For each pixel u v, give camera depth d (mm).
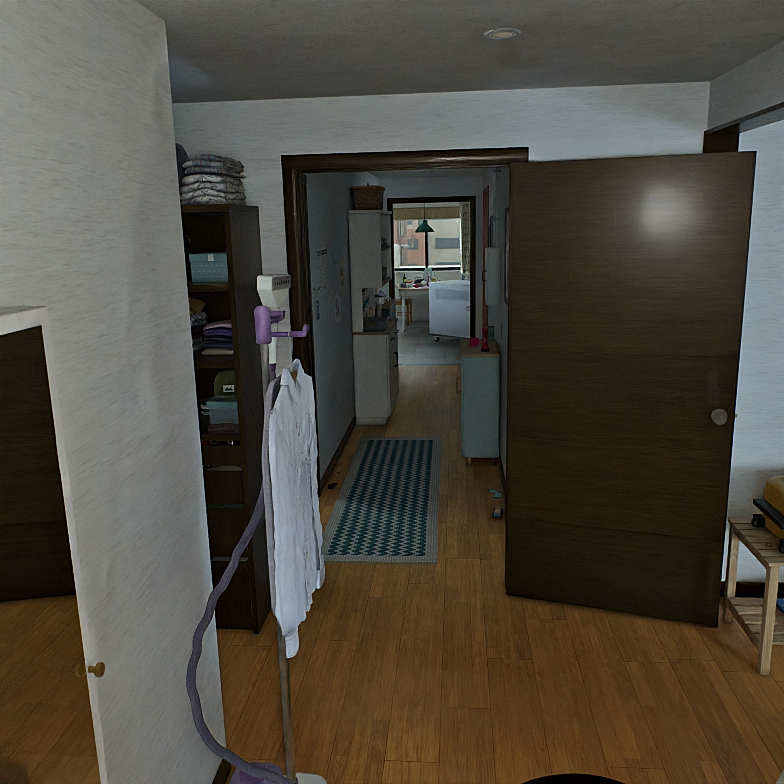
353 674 3050
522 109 3197
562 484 3431
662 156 2988
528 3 1926
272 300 1880
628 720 2730
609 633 3305
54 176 1452
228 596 3342
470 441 5572
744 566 3566
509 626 3382
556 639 3268
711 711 2768
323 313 5304
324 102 3265
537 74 2867
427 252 13733
